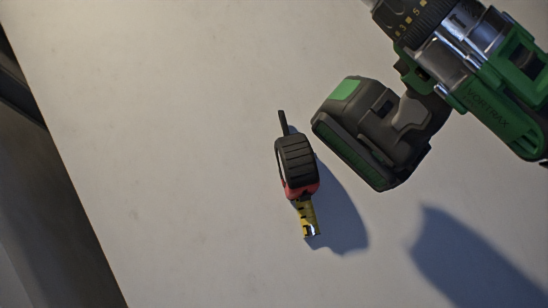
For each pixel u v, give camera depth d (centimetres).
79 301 71.9
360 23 69.5
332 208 65.4
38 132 99.0
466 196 66.1
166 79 67.6
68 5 68.8
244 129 66.8
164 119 66.7
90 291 78.6
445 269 64.6
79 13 68.7
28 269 61.5
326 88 67.9
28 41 67.9
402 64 42.9
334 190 65.8
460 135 67.4
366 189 65.9
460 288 64.3
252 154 66.3
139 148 66.0
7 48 101.3
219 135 66.6
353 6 69.9
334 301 63.6
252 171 65.9
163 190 65.3
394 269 64.4
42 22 68.4
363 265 64.4
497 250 65.1
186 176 65.6
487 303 64.1
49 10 68.7
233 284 63.6
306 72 68.2
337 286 63.9
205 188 65.4
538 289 64.5
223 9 69.3
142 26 68.6
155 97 67.1
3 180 69.0
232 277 63.8
